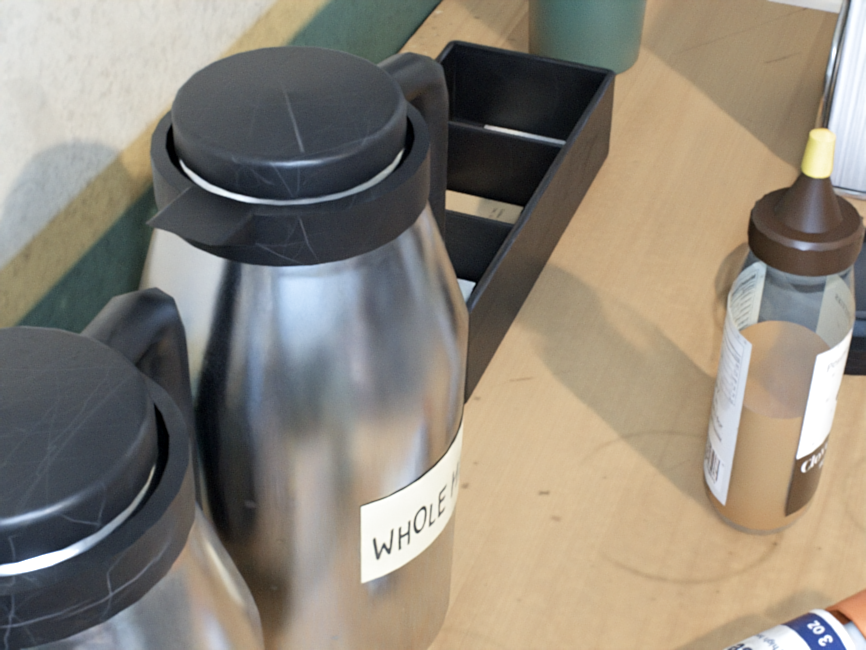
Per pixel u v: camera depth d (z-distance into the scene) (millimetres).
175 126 456
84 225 641
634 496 638
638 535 621
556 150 760
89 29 610
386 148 454
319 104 459
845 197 811
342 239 449
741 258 768
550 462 653
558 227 766
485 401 683
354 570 514
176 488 355
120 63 638
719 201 807
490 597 595
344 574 514
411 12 946
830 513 632
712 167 832
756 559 612
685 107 880
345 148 443
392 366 475
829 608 559
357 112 457
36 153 595
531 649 575
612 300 740
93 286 659
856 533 623
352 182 449
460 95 849
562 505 633
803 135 858
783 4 980
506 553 612
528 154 768
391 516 506
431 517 525
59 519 333
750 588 600
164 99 680
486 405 681
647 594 597
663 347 713
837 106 785
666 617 588
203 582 376
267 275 454
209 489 496
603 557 611
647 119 870
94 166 638
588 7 872
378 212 451
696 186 817
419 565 534
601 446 661
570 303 738
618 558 611
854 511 633
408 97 523
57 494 334
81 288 650
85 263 649
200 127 450
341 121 453
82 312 656
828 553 615
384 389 475
